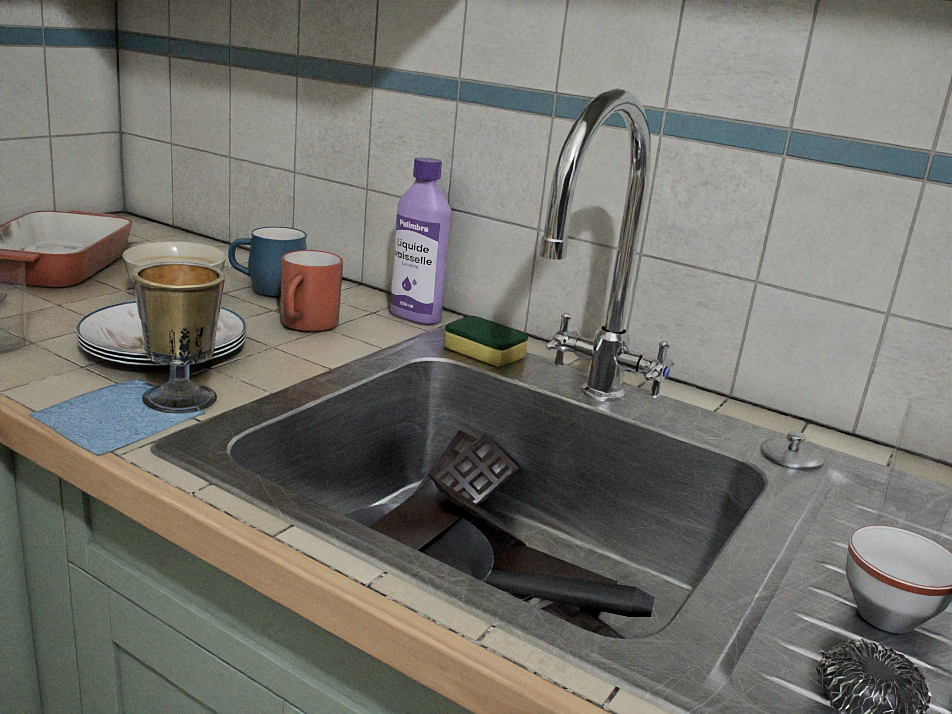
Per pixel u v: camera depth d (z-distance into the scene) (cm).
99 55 151.8
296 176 138.7
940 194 90.1
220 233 151.9
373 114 127.3
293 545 70.0
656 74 103.2
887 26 88.7
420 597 65.4
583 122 79.9
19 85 141.3
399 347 112.4
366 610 63.6
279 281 125.3
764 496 84.9
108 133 157.9
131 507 77.3
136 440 83.0
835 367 100.5
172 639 86.6
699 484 95.6
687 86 101.5
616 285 99.5
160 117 152.8
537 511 107.8
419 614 63.7
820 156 95.6
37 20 140.7
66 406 88.0
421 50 120.1
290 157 138.4
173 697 91.0
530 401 105.3
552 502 106.4
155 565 86.2
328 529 71.8
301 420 93.5
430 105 121.6
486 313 125.4
